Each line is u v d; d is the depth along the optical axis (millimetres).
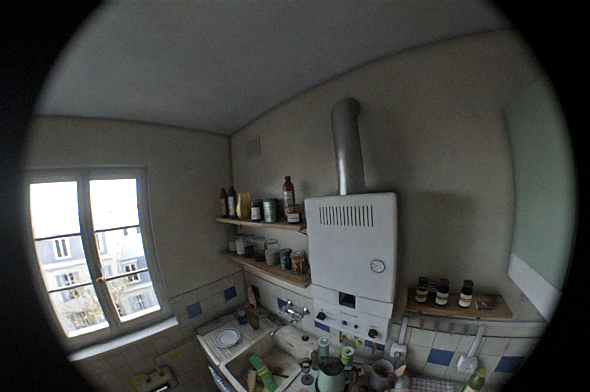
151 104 693
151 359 678
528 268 232
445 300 421
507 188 347
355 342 690
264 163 1129
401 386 456
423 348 521
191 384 825
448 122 462
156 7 228
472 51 333
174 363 793
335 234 576
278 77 717
